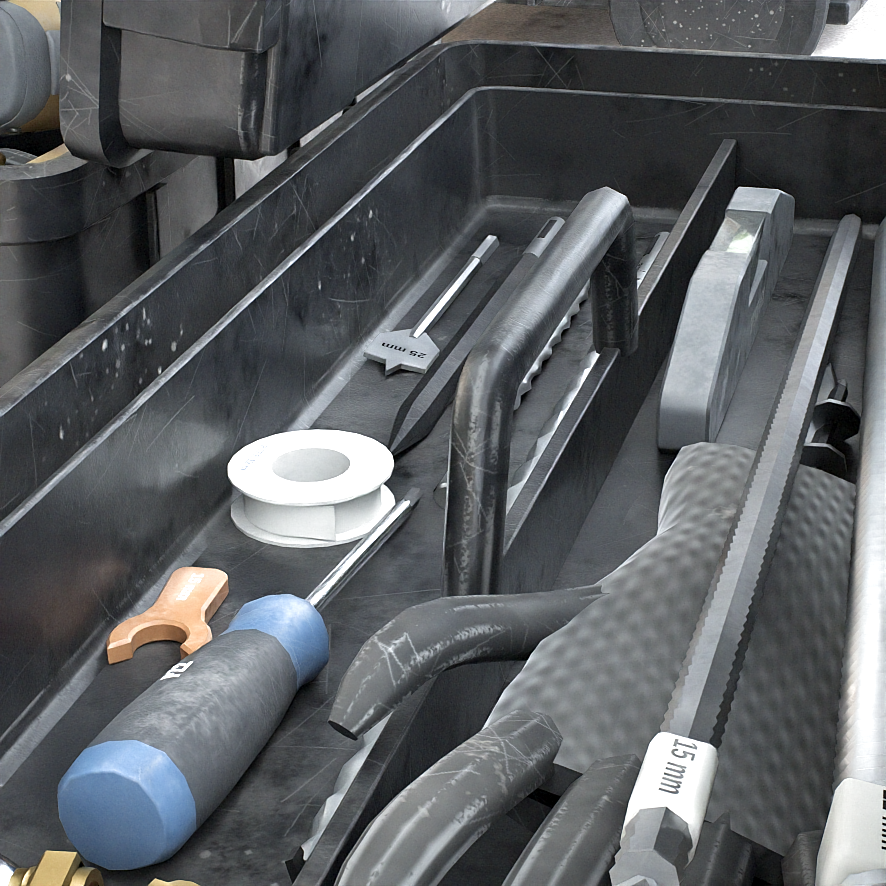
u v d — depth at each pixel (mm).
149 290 595
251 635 500
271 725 486
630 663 448
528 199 895
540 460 561
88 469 534
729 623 422
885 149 839
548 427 657
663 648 455
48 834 468
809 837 401
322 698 521
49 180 667
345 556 573
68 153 684
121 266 728
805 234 857
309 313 691
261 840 464
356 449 626
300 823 470
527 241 856
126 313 580
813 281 804
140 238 740
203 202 788
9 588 496
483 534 480
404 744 434
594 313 633
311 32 645
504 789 384
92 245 704
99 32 626
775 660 459
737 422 677
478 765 384
